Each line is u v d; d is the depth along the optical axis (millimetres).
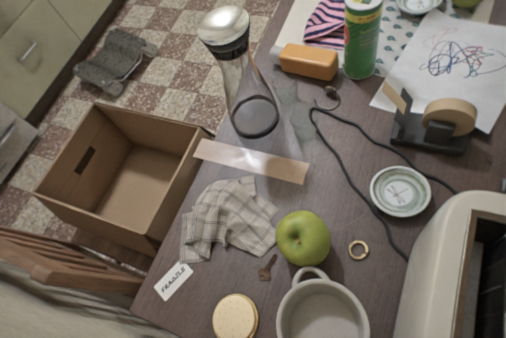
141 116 973
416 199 616
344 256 608
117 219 1096
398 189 632
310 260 547
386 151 680
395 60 773
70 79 2191
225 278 637
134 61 2001
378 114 722
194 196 732
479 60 725
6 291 564
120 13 2392
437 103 599
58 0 1950
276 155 733
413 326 403
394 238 603
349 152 697
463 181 622
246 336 571
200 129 895
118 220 1093
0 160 1815
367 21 640
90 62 2059
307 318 562
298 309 571
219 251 664
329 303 565
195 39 2102
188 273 657
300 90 797
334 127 732
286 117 772
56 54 2007
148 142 1143
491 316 394
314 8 907
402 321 475
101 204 1136
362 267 594
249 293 616
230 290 626
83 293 919
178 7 2279
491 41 740
